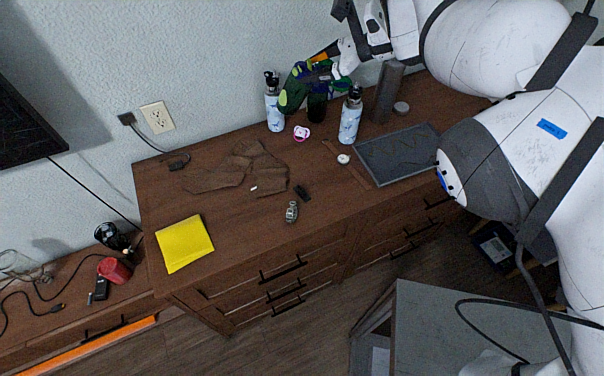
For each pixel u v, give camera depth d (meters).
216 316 1.119
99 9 0.655
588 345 0.280
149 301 1.153
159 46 0.764
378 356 1.203
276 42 0.891
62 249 1.188
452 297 0.716
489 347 0.655
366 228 1.067
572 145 0.244
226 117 1.027
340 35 0.967
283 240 0.836
